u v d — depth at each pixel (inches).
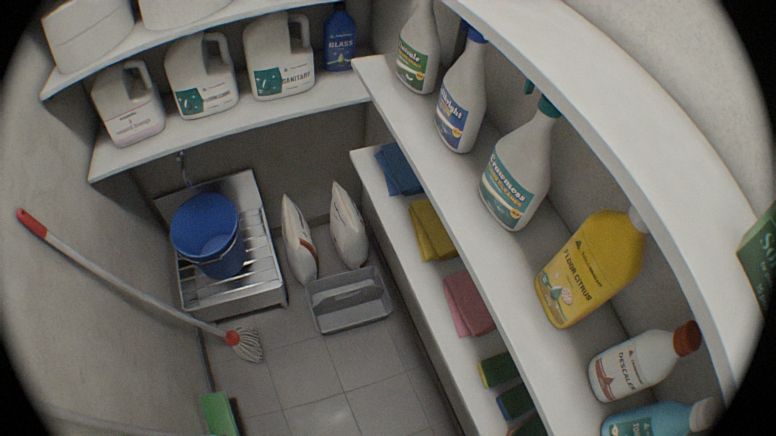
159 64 37.11
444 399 58.84
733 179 9.44
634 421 12.07
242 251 56.97
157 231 56.37
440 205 22.70
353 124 60.11
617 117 10.11
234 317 66.47
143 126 34.24
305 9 40.12
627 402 15.51
